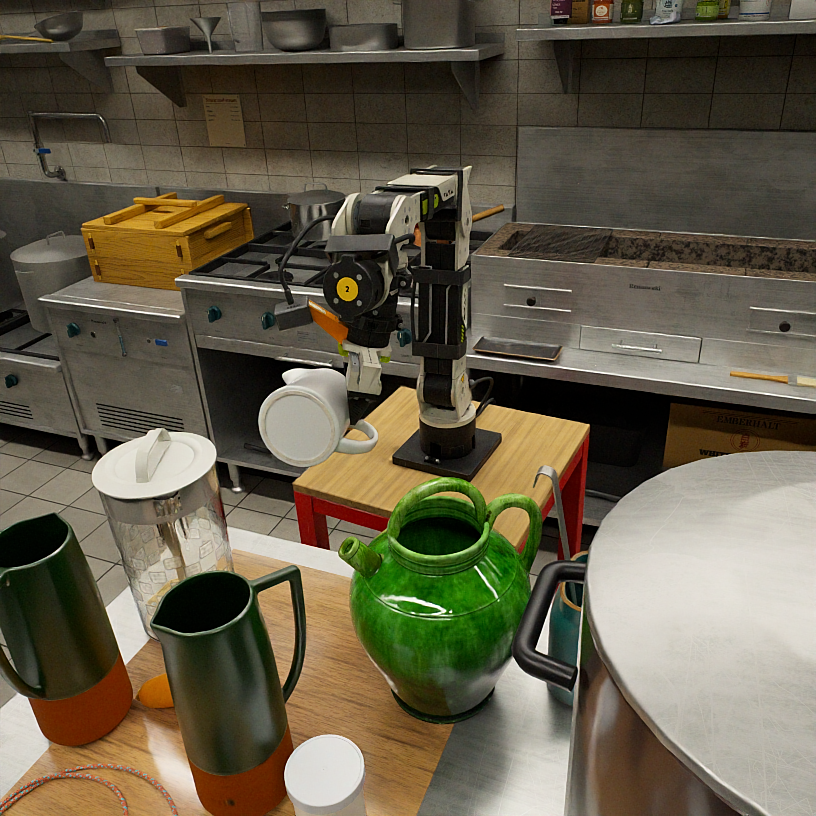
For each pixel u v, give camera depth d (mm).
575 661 800
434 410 1238
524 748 798
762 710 312
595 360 2068
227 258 2539
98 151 3230
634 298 2009
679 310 1978
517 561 790
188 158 3074
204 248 2691
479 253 2142
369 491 1197
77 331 2685
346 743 715
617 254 2255
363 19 2552
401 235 865
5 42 3031
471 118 2569
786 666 323
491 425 1361
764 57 2173
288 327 897
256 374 2879
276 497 2778
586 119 2431
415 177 1012
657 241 2193
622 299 2022
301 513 1252
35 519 773
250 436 2842
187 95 2941
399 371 2250
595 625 372
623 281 1999
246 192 3006
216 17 2586
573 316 2098
